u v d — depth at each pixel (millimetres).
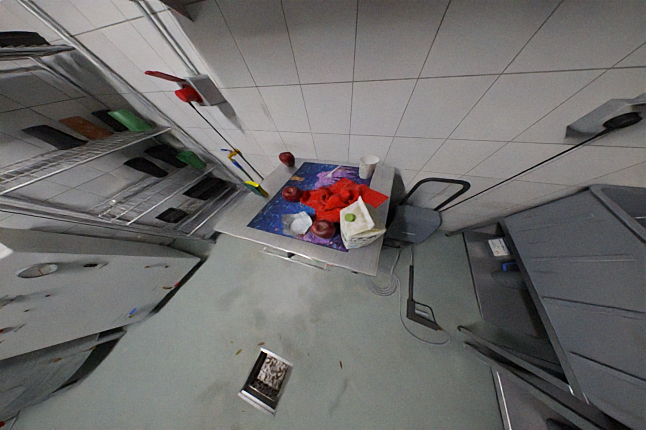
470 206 832
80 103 784
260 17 353
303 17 334
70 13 456
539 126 405
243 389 746
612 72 292
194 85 497
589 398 385
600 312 402
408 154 611
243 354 825
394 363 754
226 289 1063
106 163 918
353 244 298
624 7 233
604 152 421
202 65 496
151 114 828
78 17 460
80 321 684
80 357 766
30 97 673
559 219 542
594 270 436
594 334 404
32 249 547
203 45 440
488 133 456
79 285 649
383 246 1182
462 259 1065
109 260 710
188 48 459
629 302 370
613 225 427
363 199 509
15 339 550
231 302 1004
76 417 723
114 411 726
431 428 622
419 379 713
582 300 441
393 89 416
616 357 365
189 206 1440
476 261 884
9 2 473
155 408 721
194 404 719
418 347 785
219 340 874
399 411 657
